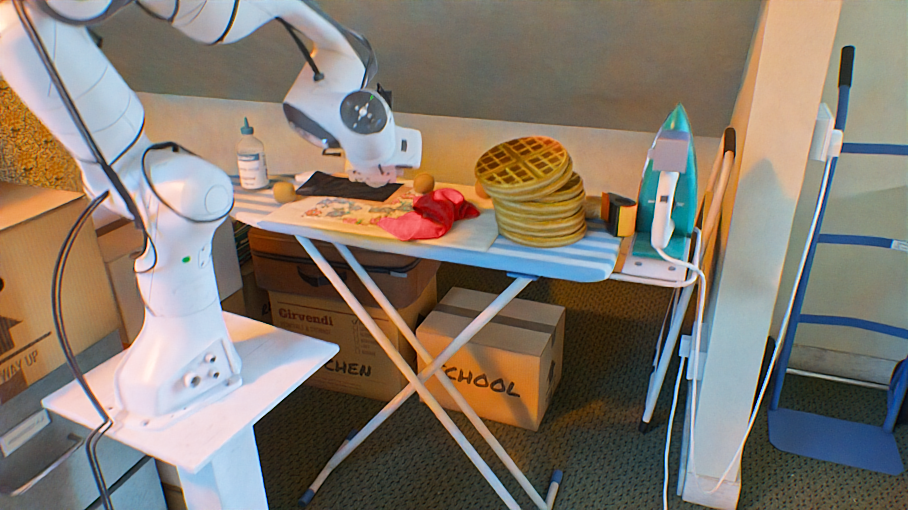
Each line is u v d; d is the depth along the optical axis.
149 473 1.483
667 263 1.256
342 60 1.036
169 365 1.024
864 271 2.133
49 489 1.243
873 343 2.218
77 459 1.293
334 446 2.026
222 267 2.080
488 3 1.838
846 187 2.049
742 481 1.871
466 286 2.912
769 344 2.127
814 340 2.284
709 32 1.779
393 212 1.443
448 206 1.389
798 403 2.169
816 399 2.186
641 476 1.895
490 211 1.444
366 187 1.578
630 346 2.478
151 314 1.042
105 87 0.839
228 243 2.087
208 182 0.925
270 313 2.423
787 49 1.294
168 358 1.027
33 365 1.144
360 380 2.209
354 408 2.184
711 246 2.424
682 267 1.240
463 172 3.079
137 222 0.939
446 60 2.315
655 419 2.111
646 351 2.447
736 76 2.026
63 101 0.776
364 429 1.808
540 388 2.021
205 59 2.785
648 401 1.990
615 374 2.325
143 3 2.286
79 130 0.791
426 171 3.144
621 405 2.175
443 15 1.963
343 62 1.037
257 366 1.154
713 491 1.613
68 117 0.826
